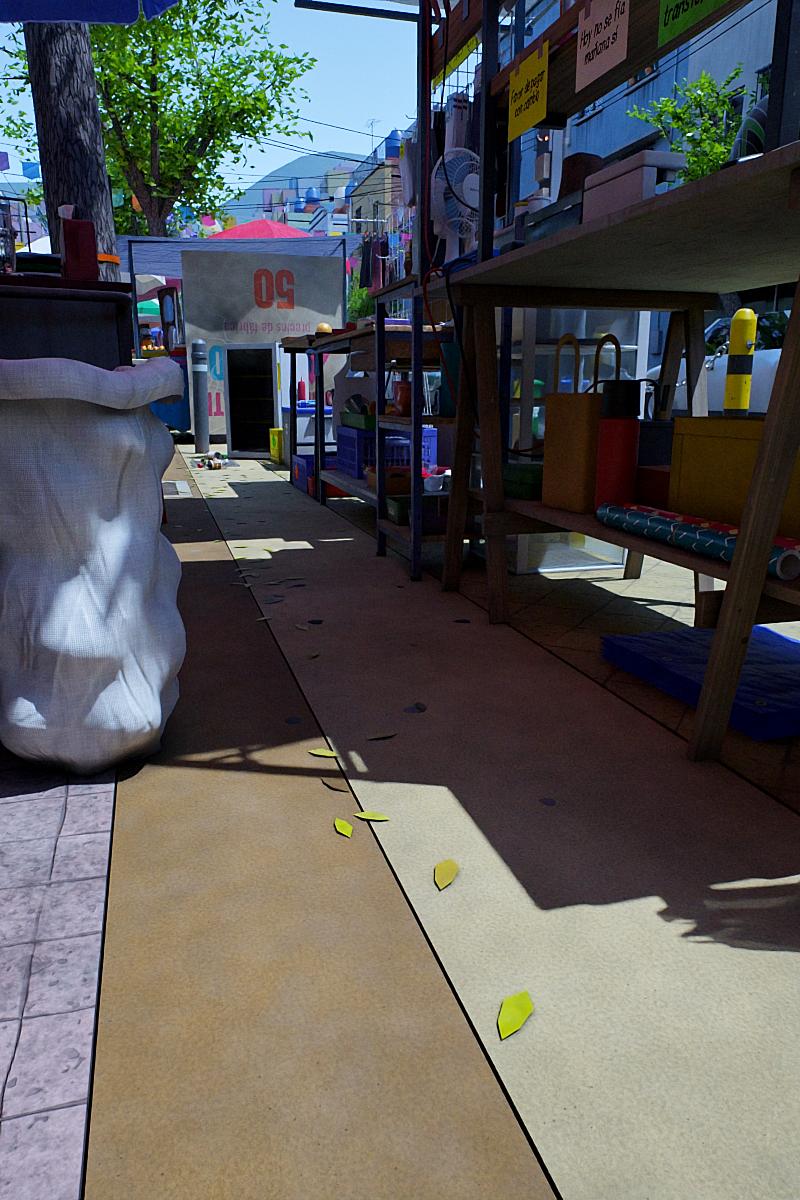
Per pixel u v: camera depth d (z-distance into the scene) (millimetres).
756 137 1400
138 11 3940
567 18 1328
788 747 1261
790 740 1286
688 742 1288
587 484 1721
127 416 1055
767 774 1172
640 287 1936
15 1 3896
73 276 1988
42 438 1018
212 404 8243
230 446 6580
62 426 1021
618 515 1518
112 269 4240
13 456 1012
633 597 2177
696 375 2042
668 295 2011
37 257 2374
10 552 1057
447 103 3090
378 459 2640
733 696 1178
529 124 1477
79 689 1086
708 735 1197
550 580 2371
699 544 1286
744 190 1000
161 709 1216
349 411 3648
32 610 1057
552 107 1639
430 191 2039
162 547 1180
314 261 8244
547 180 2699
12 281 1882
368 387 3904
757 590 1109
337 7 3471
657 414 2006
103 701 1111
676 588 2276
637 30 1289
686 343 2045
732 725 1336
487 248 1698
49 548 1056
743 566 1085
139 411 1091
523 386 2314
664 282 1847
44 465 1017
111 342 2026
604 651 1670
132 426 1054
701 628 1145
